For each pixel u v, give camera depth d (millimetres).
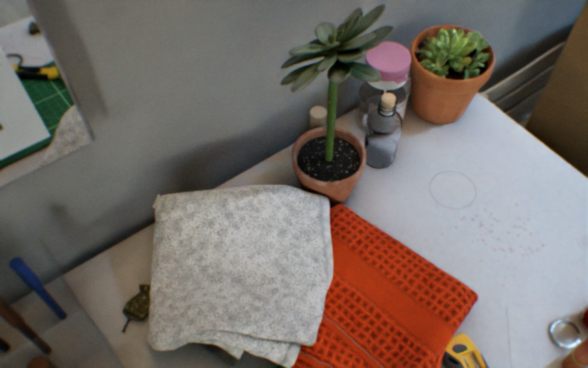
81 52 438
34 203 512
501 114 732
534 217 643
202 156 618
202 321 491
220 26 508
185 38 492
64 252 583
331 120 556
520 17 877
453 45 662
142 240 614
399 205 648
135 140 538
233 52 540
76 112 435
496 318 573
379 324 544
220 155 637
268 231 558
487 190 663
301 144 621
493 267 606
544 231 633
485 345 557
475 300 556
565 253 618
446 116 702
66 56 432
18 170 438
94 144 509
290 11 551
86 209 560
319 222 582
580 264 611
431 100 680
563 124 891
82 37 429
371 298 556
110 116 499
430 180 669
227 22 510
